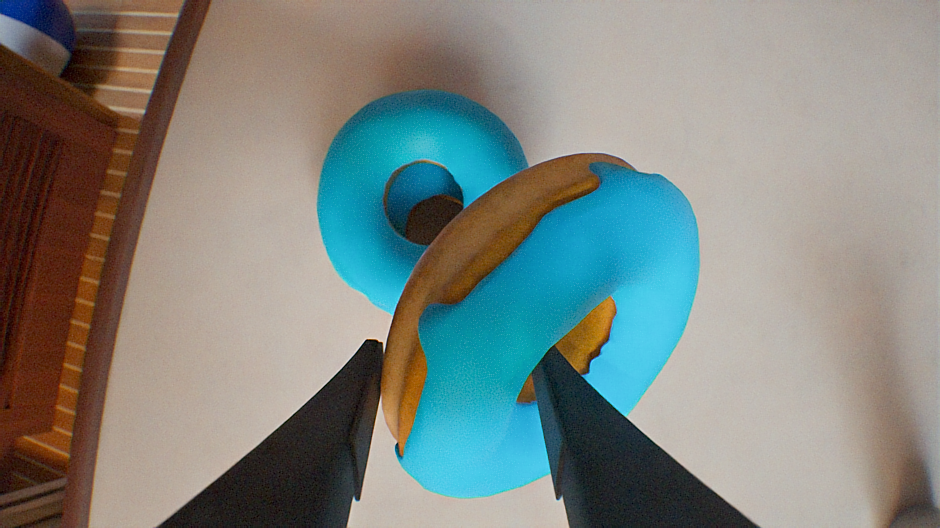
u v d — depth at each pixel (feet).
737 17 1.012
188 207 1.026
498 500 0.926
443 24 1.042
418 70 1.033
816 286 0.939
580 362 0.523
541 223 0.362
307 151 1.025
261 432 0.963
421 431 0.381
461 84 1.024
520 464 0.470
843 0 1.006
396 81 1.032
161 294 1.007
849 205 0.953
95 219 4.191
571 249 0.359
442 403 0.366
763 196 0.965
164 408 0.979
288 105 1.040
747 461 0.908
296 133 1.031
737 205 0.966
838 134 0.971
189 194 1.029
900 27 0.992
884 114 0.971
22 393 3.581
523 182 0.397
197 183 1.031
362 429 0.351
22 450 3.981
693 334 0.942
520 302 0.350
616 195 0.384
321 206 0.776
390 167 0.785
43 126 3.416
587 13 1.029
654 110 0.997
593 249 0.366
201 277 1.006
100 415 0.968
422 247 0.789
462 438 0.384
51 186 4.082
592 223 0.368
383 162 0.775
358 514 0.935
